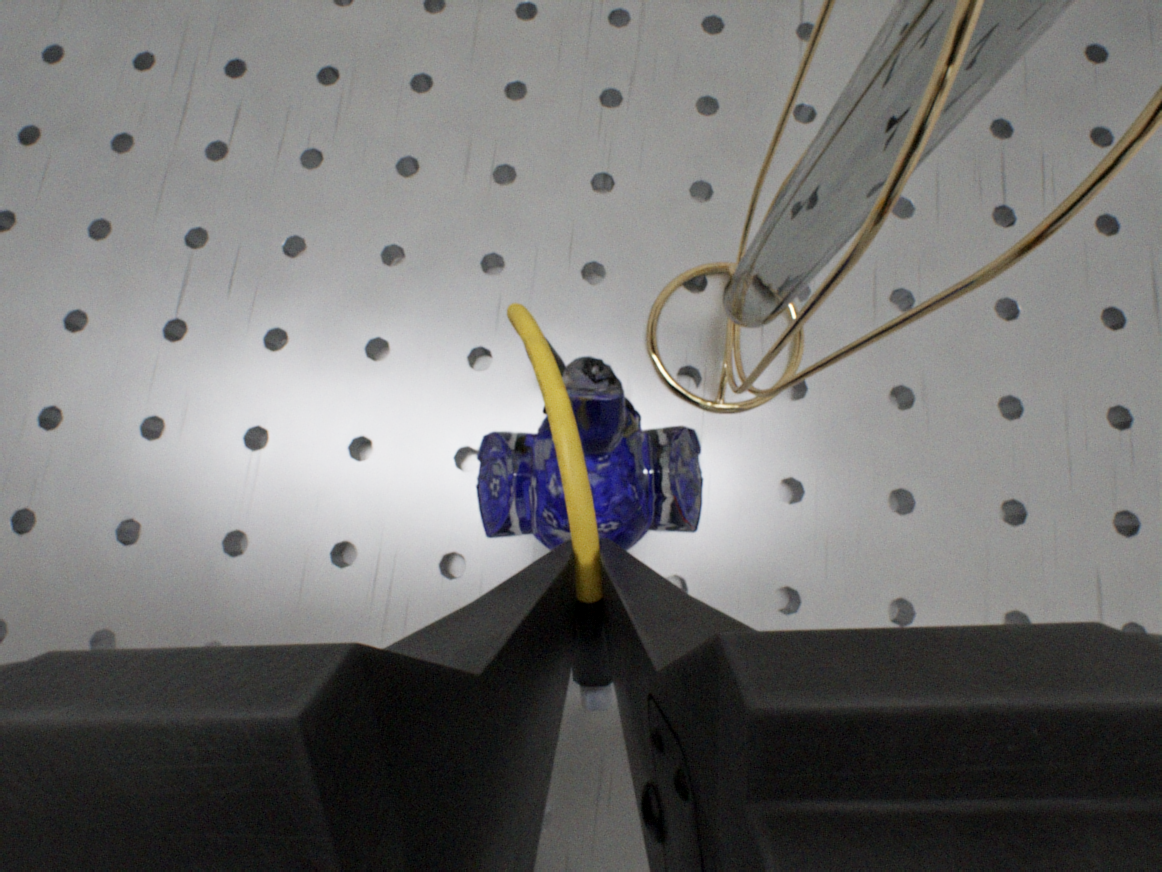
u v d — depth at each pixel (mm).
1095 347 229
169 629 214
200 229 244
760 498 220
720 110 249
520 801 60
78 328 243
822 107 249
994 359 228
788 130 247
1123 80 249
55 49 261
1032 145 244
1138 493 218
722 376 219
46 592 217
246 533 220
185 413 228
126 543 223
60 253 241
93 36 259
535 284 236
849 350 127
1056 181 241
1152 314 231
